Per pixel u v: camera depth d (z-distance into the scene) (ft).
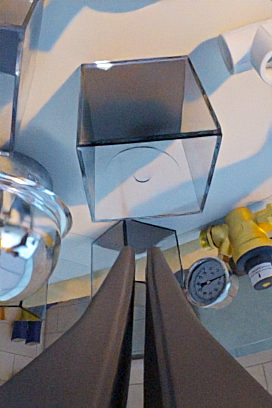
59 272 1.471
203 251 1.334
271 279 0.830
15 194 0.748
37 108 0.793
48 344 7.096
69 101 0.778
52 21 0.646
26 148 0.886
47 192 0.783
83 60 0.705
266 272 0.846
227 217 1.093
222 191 1.023
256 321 3.220
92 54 0.695
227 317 3.508
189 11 0.627
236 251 0.954
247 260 0.917
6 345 6.366
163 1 0.615
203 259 1.047
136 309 6.443
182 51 0.687
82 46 0.683
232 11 0.622
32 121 0.821
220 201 1.063
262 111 0.795
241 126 0.830
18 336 6.275
